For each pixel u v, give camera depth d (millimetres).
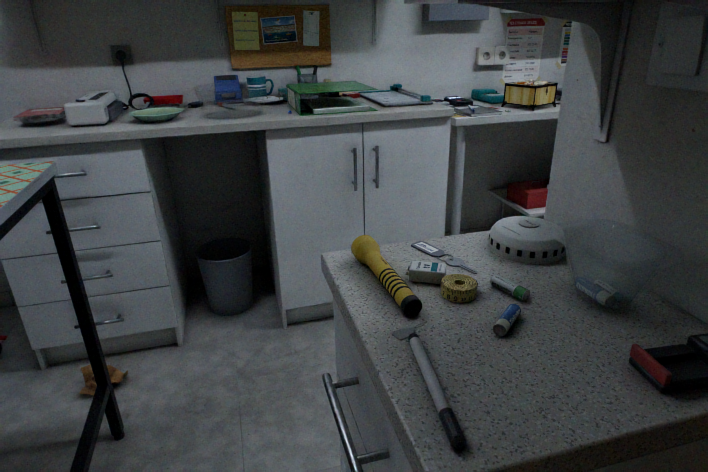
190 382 1709
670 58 503
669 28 496
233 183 2281
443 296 571
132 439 1476
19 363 1828
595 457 377
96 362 1357
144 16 1931
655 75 529
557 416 396
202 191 2257
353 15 2140
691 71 483
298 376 1726
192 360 1822
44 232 1591
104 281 1706
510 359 464
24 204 990
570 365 454
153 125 1596
